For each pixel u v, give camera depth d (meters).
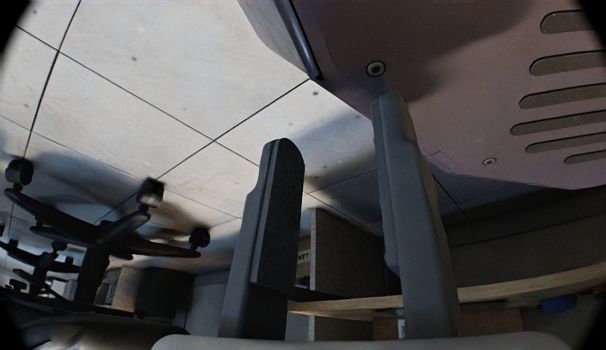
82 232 0.790
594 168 0.172
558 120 0.133
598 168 0.172
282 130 0.542
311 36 0.105
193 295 1.816
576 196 0.738
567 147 0.152
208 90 0.458
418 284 0.063
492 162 0.171
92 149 0.613
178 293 1.949
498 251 0.837
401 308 0.465
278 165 0.121
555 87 0.117
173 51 0.393
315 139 0.563
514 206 0.808
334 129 0.535
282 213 0.114
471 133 0.149
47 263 1.292
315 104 0.480
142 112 0.506
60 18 0.335
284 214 0.115
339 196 0.780
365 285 0.921
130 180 0.736
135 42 0.378
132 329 0.628
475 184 0.700
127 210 0.922
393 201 0.078
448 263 0.074
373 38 0.104
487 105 0.130
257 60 0.406
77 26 0.349
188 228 1.052
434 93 0.126
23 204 0.651
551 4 0.084
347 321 0.787
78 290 0.760
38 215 0.690
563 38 0.095
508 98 0.125
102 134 0.564
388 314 0.586
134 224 0.717
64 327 0.490
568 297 0.398
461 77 0.117
